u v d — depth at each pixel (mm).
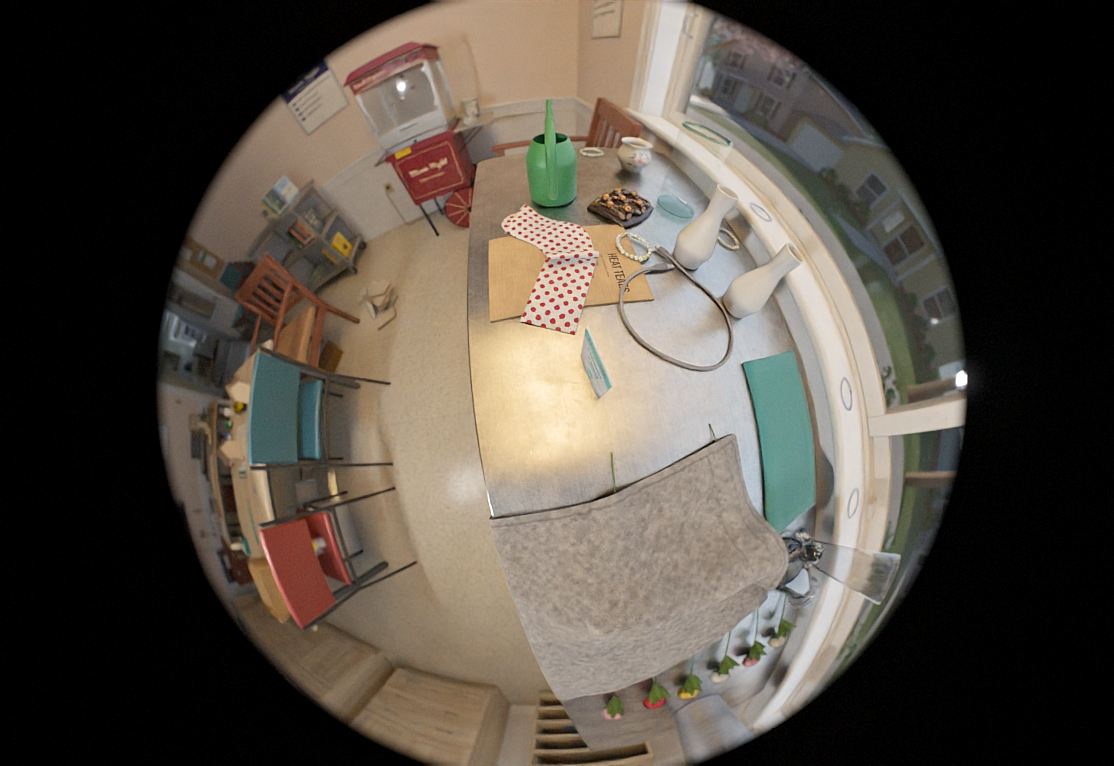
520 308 296
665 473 248
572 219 340
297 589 224
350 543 851
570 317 292
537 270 310
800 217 229
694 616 194
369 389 1170
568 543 224
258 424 325
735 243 333
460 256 1359
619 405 271
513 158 407
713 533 212
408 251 1407
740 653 152
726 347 286
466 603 886
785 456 239
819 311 232
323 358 1153
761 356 282
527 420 270
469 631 828
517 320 297
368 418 1130
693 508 230
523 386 278
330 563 515
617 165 391
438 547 971
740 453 253
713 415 266
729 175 316
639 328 292
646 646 183
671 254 322
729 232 333
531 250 319
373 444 1096
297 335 775
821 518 208
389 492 1035
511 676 715
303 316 802
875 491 135
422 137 624
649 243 326
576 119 934
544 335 292
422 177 880
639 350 286
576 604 175
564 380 279
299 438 648
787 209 251
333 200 895
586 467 257
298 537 363
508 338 292
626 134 449
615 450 260
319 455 649
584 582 190
